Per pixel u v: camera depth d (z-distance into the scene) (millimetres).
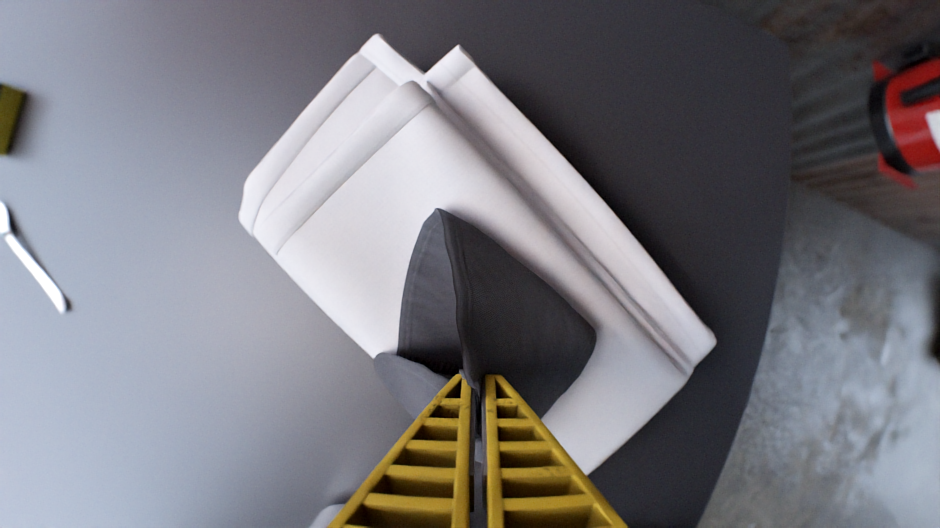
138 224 212
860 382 1016
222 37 207
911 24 270
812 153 751
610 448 192
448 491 79
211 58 208
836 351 1010
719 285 215
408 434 91
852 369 1014
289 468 219
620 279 185
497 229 153
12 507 223
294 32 208
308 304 215
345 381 216
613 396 184
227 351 216
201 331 215
